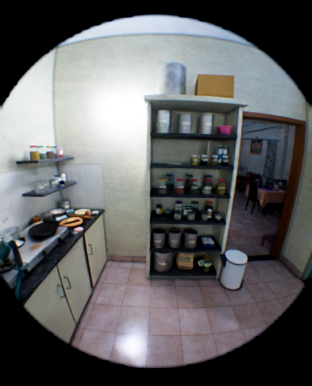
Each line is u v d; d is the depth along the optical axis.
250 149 6.680
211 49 1.564
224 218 1.795
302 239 1.844
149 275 1.955
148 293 1.735
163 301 1.630
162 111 1.480
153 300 1.642
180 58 1.605
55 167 1.895
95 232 1.804
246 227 3.388
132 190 2.005
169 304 1.593
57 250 1.160
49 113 1.702
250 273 2.009
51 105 1.719
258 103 1.704
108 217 2.107
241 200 5.428
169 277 1.958
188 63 1.617
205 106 1.524
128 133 1.830
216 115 1.759
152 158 1.899
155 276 1.958
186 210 1.855
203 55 1.587
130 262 2.265
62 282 1.105
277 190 3.709
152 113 1.769
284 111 1.711
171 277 1.958
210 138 1.649
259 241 2.804
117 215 2.097
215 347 1.107
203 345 1.143
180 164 1.710
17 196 1.308
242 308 1.492
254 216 4.002
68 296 1.170
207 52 1.576
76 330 1.228
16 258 0.617
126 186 1.993
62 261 1.127
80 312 1.345
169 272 1.951
